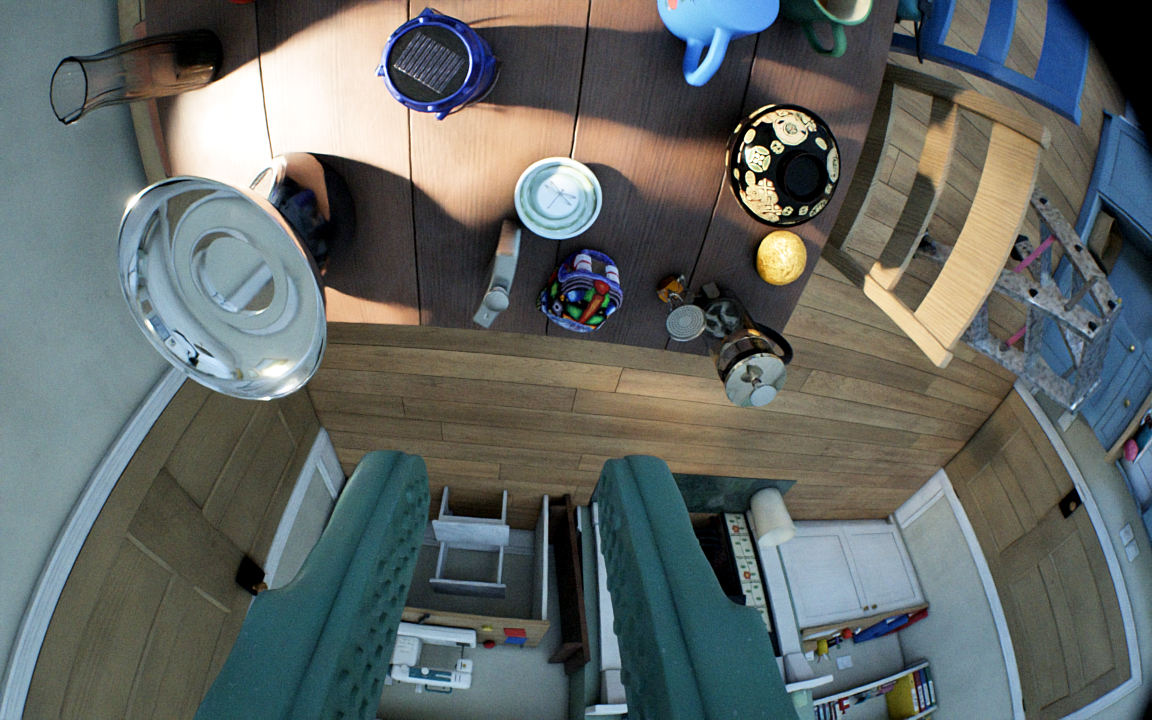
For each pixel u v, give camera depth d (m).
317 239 0.386
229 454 1.203
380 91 0.338
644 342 0.565
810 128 0.246
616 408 1.705
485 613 2.184
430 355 1.565
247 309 0.378
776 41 0.246
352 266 0.504
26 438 0.441
